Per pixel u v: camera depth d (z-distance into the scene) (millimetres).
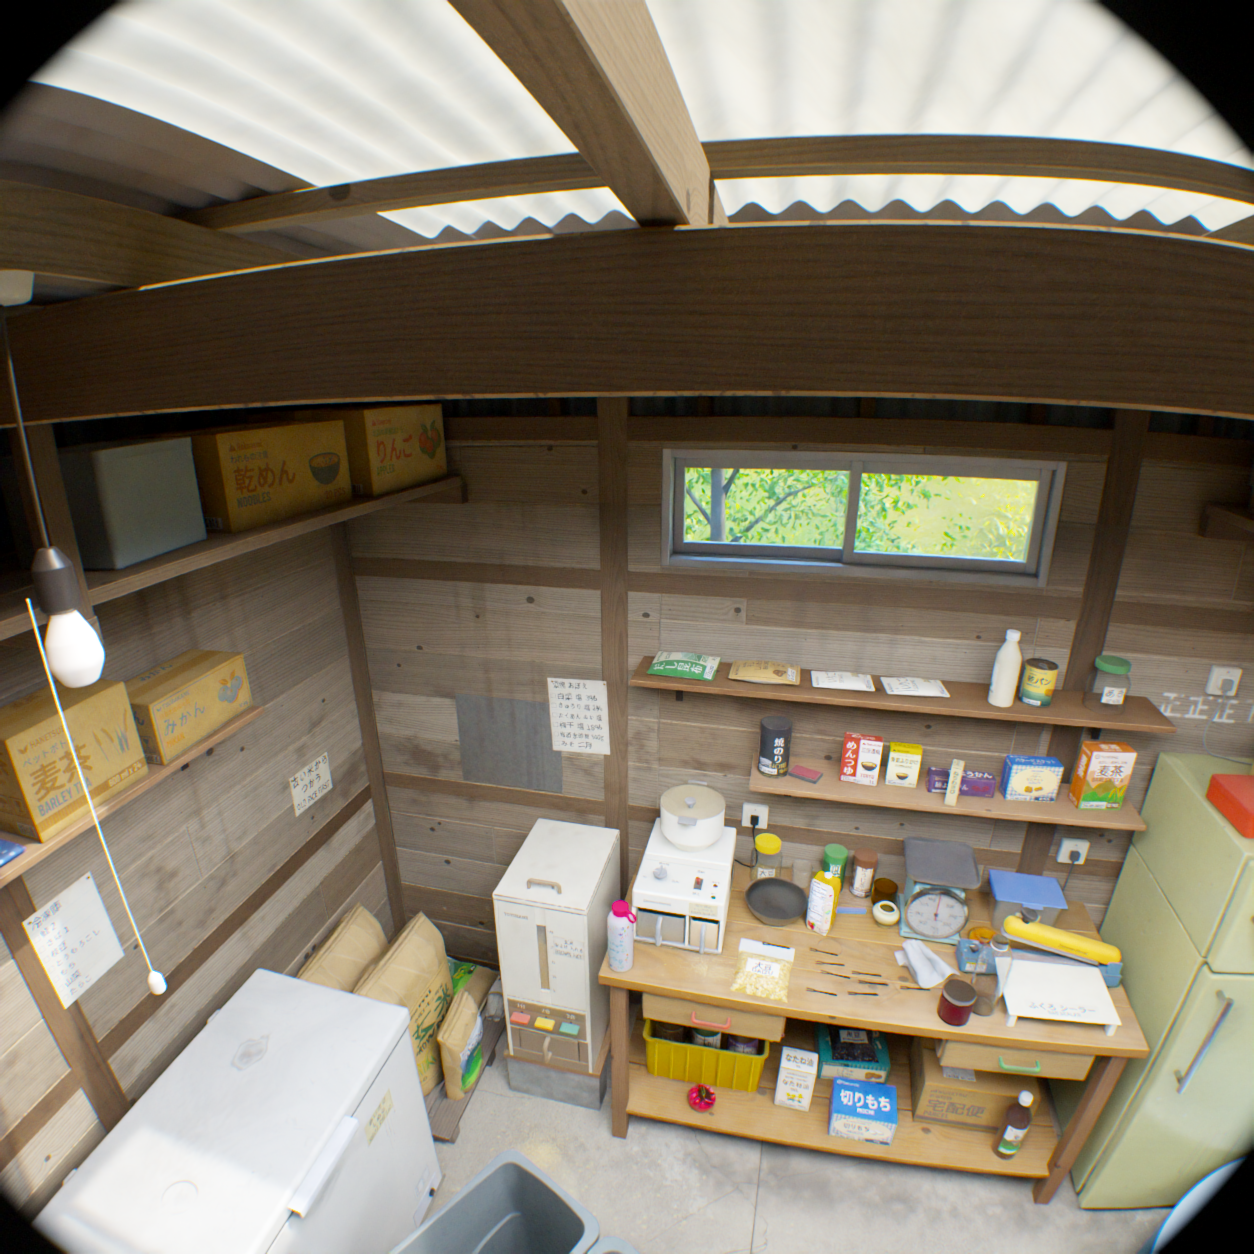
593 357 606
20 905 1333
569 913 2068
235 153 687
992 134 598
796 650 2149
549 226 986
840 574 2037
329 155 686
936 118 612
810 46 494
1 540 1349
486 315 615
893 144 623
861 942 2078
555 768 2527
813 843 2367
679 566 2152
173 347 706
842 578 2039
